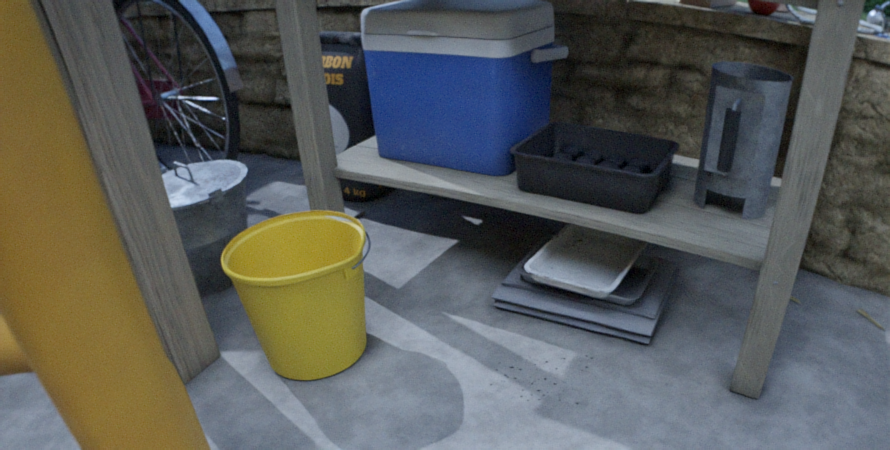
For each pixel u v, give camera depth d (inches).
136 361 13.23
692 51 52.25
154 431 14.30
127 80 33.82
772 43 48.83
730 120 38.04
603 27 54.71
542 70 49.47
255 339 51.41
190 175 51.37
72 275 11.08
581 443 42.06
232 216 53.60
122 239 37.97
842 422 43.51
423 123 50.38
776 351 49.97
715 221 44.71
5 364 26.04
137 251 39.00
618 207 45.39
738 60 50.70
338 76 62.28
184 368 46.30
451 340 50.87
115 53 32.43
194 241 52.03
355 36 60.19
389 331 51.94
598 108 60.48
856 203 53.59
